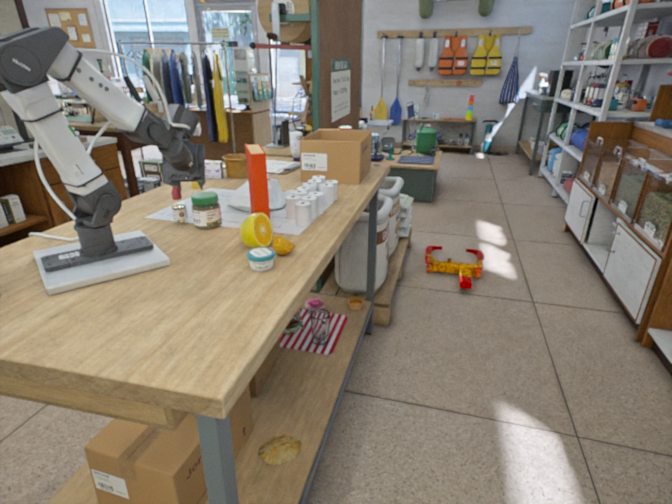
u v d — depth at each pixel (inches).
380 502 52.79
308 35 83.18
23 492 54.67
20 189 95.88
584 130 157.95
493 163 235.38
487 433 62.60
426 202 168.42
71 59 30.15
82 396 29.13
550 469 57.33
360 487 54.59
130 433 42.63
